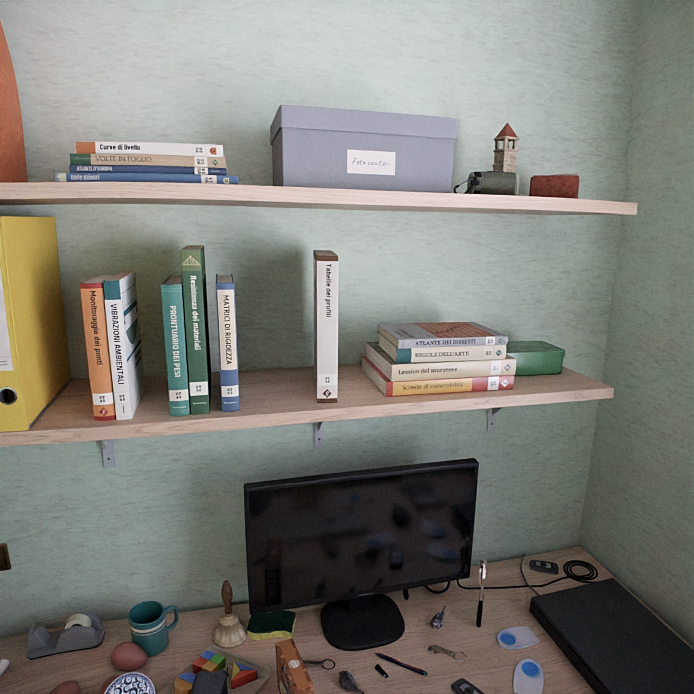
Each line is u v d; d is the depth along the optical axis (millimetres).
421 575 1229
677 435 1226
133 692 974
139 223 1068
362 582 1189
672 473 1243
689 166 1147
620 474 1424
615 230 1379
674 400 1233
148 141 1035
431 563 1228
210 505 1257
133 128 1021
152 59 999
